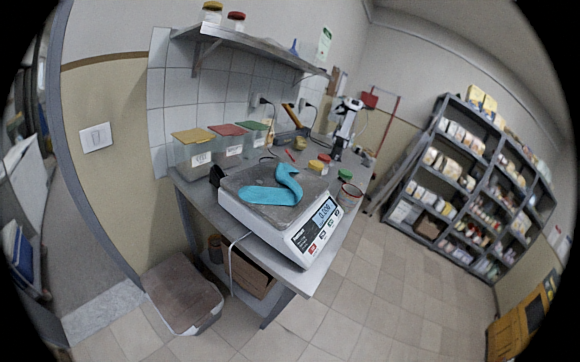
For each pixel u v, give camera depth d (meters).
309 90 1.264
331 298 1.122
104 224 0.414
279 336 0.815
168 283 0.611
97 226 0.380
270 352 0.708
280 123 1.180
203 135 0.544
